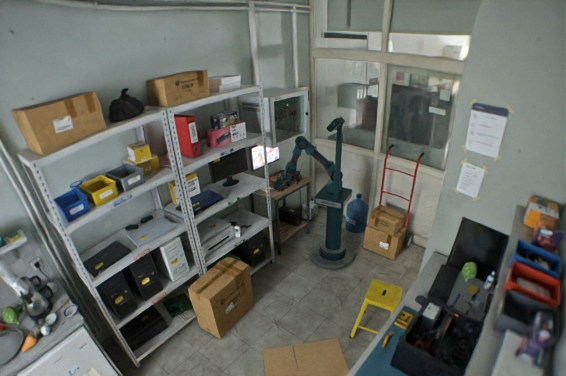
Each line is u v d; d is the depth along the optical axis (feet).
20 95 4.687
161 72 6.646
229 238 9.573
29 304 5.118
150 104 6.611
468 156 5.486
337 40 10.959
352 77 12.906
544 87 4.003
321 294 10.239
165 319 9.249
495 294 3.447
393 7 7.704
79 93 5.111
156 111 5.905
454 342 5.097
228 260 9.117
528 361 2.571
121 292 7.034
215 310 8.331
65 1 4.574
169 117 6.041
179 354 8.670
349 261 11.188
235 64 8.172
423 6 7.236
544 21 3.706
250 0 7.342
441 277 6.404
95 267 6.519
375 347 5.268
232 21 7.306
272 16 8.172
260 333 9.158
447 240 6.870
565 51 3.721
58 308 5.992
